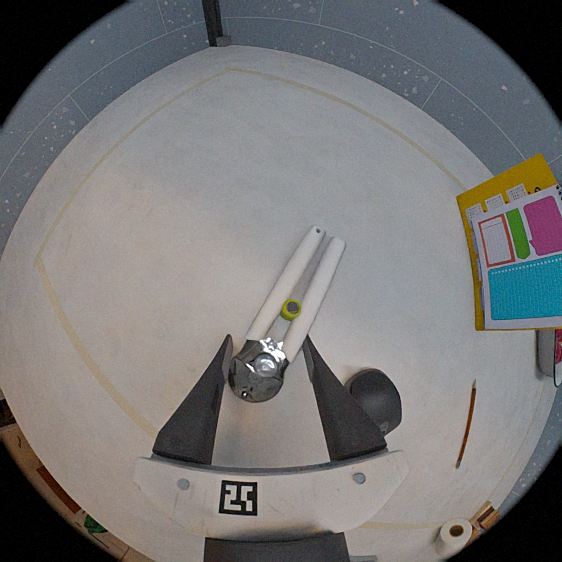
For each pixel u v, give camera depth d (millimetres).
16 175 138
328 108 260
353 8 132
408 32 133
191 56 313
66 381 157
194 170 220
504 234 157
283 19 215
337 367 188
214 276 198
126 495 127
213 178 219
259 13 205
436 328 200
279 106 253
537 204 99
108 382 167
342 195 223
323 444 171
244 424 172
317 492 51
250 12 204
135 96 265
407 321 200
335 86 282
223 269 200
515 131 148
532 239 114
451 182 250
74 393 155
